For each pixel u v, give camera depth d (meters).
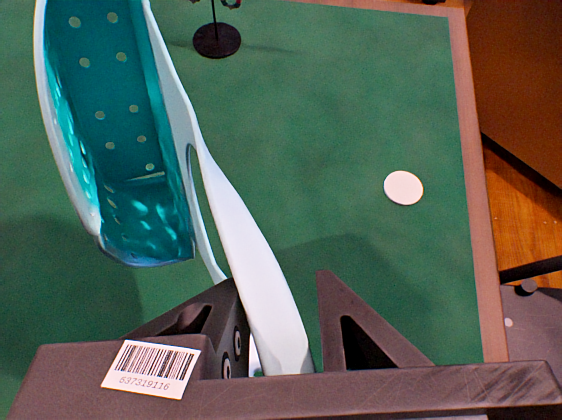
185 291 0.402
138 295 0.398
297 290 0.407
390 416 0.068
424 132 0.496
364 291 0.409
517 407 0.067
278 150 0.477
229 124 0.490
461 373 0.071
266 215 0.440
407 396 0.069
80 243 0.419
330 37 0.558
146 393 0.073
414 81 0.530
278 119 0.496
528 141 1.207
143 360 0.078
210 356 0.081
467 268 0.423
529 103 1.135
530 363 0.071
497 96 1.191
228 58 0.535
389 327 0.108
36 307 0.390
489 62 1.146
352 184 0.461
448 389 0.069
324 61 0.539
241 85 0.516
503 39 1.081
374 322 0.110
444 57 0.550
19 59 0.520
